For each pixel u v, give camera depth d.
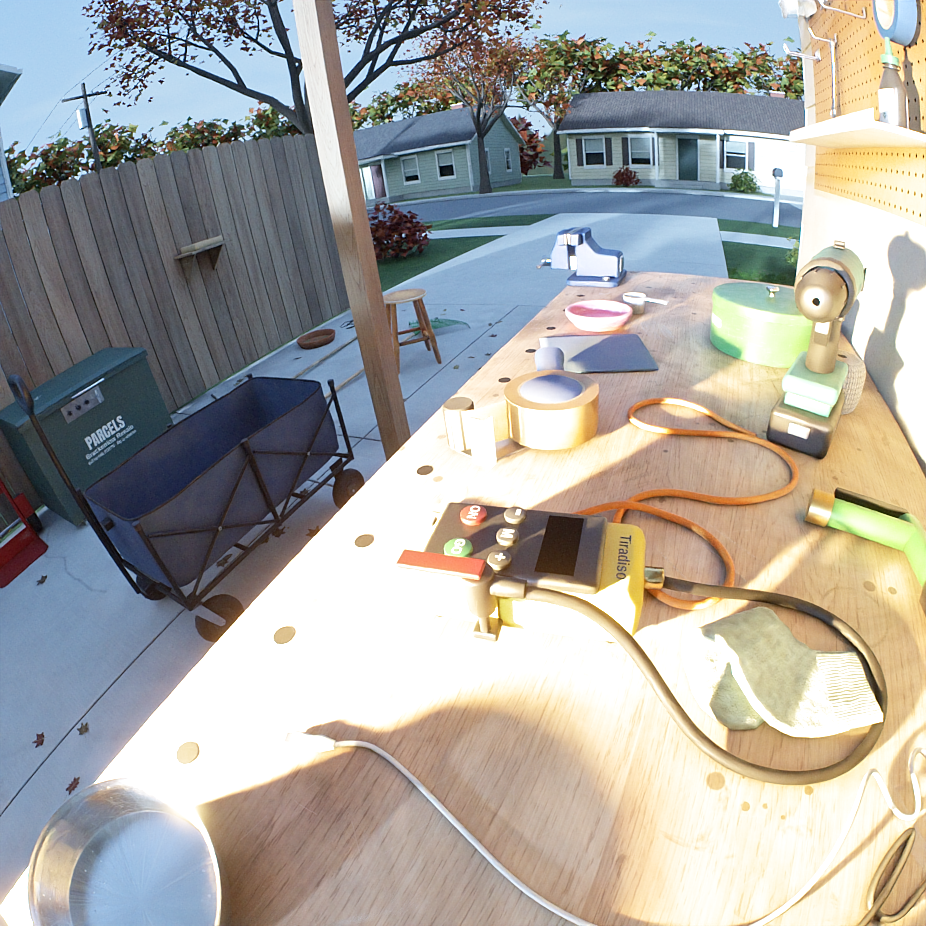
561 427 0.510
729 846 0.203
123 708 1.279
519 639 0.344
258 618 0.387
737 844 0.202
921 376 0.448
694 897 0.185
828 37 0.532
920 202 0.365
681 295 0.994
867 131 0.341
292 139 3.512
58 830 0.198
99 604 1.683
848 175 0.621
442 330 3.780
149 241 2.684
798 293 0.340
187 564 1.323
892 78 0.276
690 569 0.373
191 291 3.096
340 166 1.348
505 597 0.323
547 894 0.202
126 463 1.485
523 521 0.360
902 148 0.379
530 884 0.208
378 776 0.270
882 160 0.455
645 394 0.623
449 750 0.280
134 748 0.287
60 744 1.152
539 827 0.234
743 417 0.550
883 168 0.458
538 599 0.290
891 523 0.335
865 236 0.628
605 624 0.280
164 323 2.961
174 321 3.031
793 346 0.629
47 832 0.191
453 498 0.490
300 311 4.138
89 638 1.532
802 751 0.235
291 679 0.334
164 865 0.208
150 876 0.201
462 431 0.535
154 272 2.787
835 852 0.171
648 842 0.216
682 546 0.395
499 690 0.312
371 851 0.231
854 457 0.458
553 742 0.276
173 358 3.092
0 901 0.652
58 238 2.107
